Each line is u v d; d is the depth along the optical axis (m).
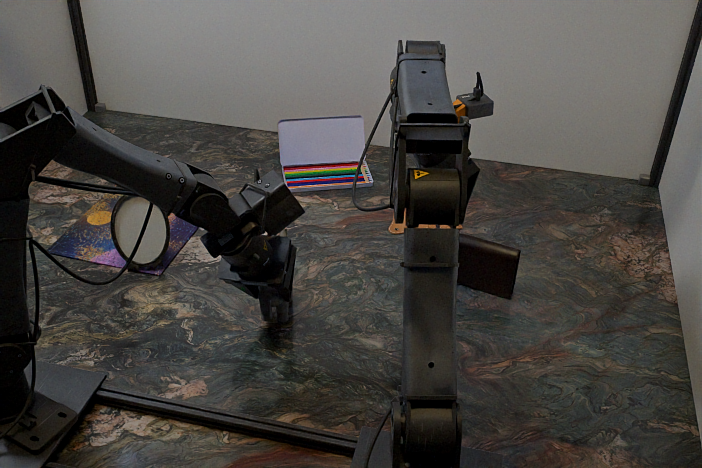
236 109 1.786
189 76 1.767
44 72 1.673
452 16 1.546
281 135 1.644
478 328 1.246
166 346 1.198
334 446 1.025
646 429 1.079
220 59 1.724
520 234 1.468
